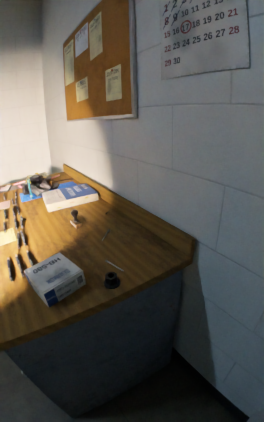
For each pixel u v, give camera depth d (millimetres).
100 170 1155
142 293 600
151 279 578
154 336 740
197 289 706
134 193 907
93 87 950
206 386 787
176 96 569
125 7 591
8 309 451
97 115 983
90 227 859
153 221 783
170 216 740
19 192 1310
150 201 821
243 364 574
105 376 656
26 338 395
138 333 667
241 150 452
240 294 546
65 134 1593
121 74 730
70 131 1465
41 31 1750
